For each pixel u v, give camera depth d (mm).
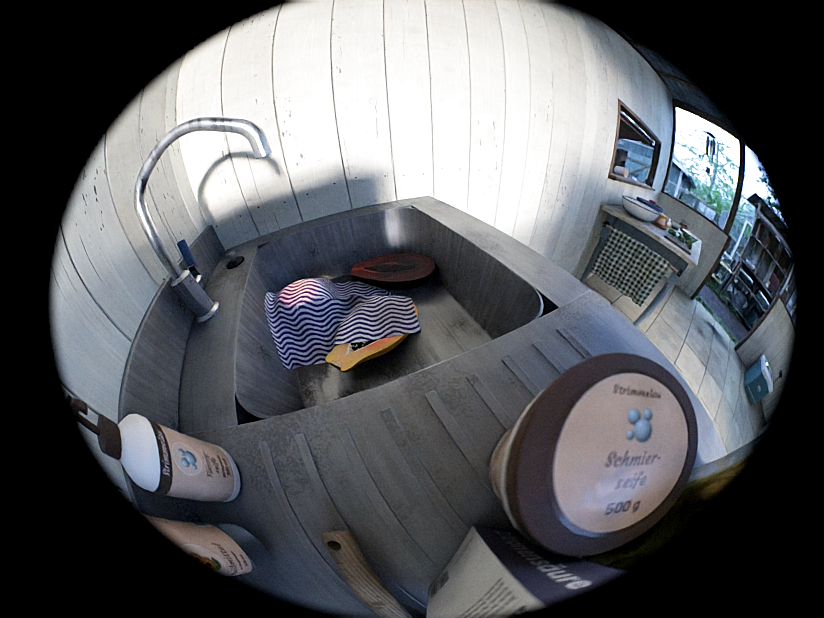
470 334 428
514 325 339
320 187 456
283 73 181
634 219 866
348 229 505
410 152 478
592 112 483
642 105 423
